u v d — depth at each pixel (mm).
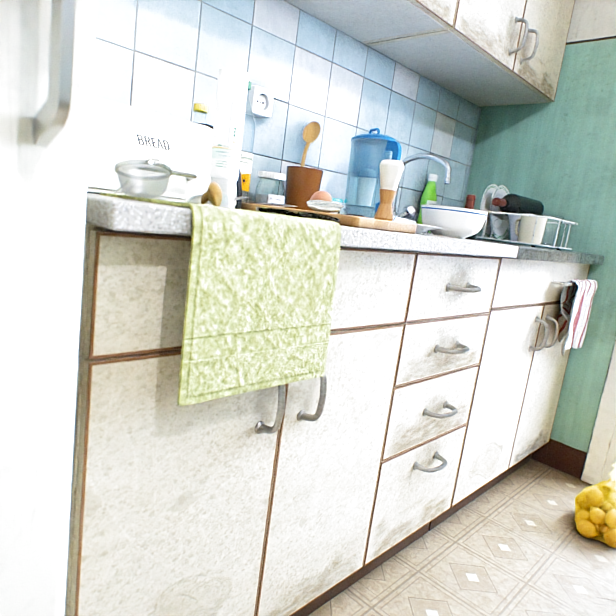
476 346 1296
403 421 1108
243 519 805
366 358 953
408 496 1206
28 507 510
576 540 1515
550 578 1326
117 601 664
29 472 503
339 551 1036
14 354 469
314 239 711
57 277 481
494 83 1779
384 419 1049
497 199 1766
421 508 1274
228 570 806
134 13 1050
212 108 1228
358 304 898
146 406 630
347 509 1022
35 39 426
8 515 497
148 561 686
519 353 1531
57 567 547
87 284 560
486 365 1370
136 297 588
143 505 660
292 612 961
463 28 1382
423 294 1051
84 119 469
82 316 568
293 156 1447
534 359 1642
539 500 1723
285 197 1355
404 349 1045
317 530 962
